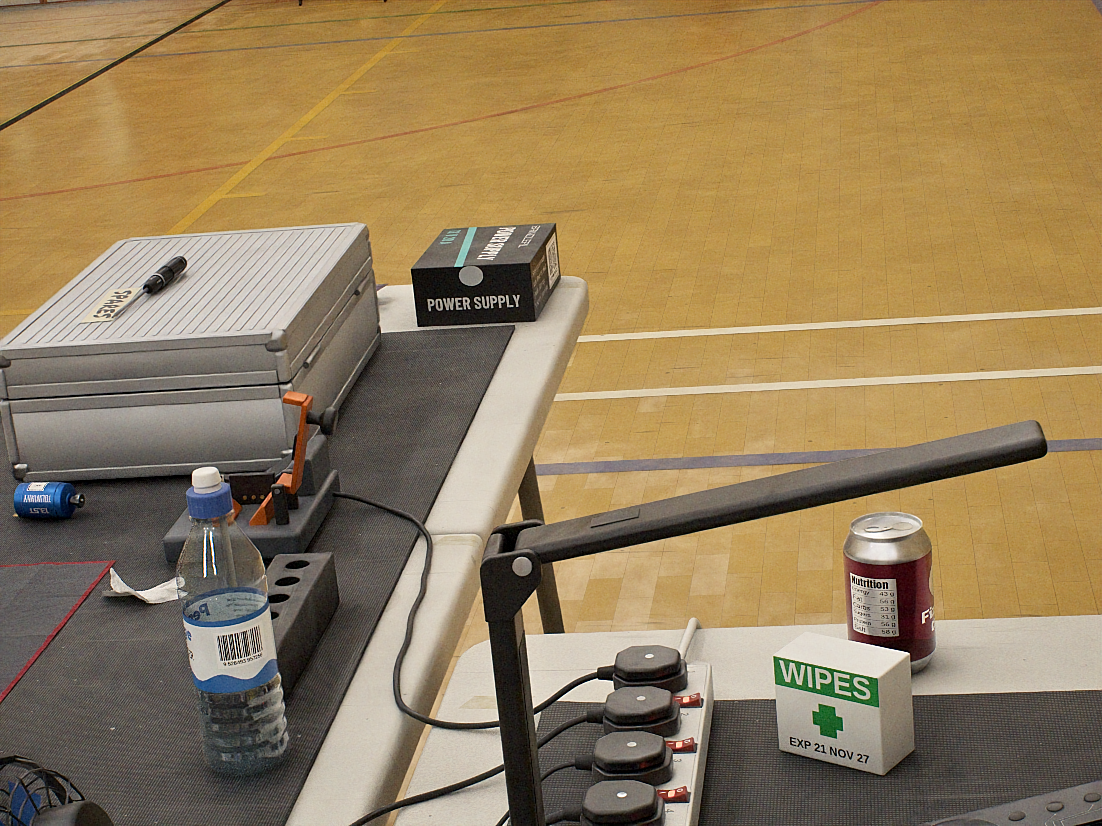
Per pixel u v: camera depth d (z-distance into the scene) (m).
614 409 4.746
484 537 2.081
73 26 11.718
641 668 1.608
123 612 1.951
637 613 3.705
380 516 2.118
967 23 9.085
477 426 2.362
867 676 1.518
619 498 4.230
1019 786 1.505
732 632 1.798
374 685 1.766
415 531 2.069
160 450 2.270
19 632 1.927
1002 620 1.771
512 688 1.134
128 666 1.838
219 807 1.586
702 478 4.291
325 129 8.190
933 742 1.577
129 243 2.661
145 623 1.922
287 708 1.732
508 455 2.265
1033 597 3.615
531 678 1.751
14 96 9.641
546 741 1.578
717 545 3.958
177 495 2.231
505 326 2.703
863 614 1.676
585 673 1.750
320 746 1.668
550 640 1.817
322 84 9.165
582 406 4.786
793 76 8.313
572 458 4.473
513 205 6.698
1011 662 1.697
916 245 5.804
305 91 9.039
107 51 10.697
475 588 2.017
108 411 2.262
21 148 8.414
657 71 8.698
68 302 2.415
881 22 9.317
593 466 4.413
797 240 5.972
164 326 2.280
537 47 9.556
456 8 10.972
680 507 1.109
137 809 1.595
